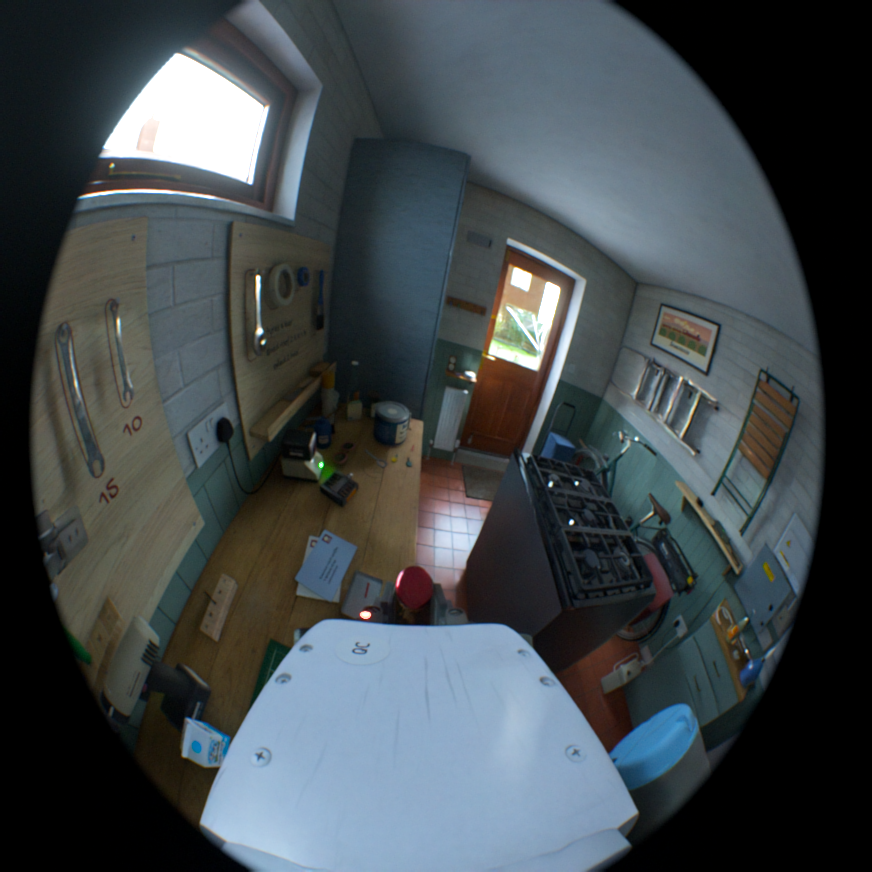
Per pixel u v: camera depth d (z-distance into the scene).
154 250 0.139
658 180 0.392
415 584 0.136
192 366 0.318
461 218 1.572
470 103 0.579
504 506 1.155
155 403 0.221
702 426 0.906
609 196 0.780
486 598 1.088
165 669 0.105
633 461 1.662
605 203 0.868
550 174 0.920
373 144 0.685
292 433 0.688
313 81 0.274
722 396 0.709
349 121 0.554
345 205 0.824
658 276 1.167
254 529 0.520
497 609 0.931
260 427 0.591
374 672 0.052
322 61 0.225
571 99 0.332
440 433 2.400
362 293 1.022
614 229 1.070
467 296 1.871
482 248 1.679
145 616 0.141
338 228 0.875
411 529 0.688
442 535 1.801
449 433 2.398
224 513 0.475
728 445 0.644
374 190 0.799
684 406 1.101
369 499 0.740
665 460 1.272
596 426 2.290
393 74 0.439
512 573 0.895
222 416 0.442
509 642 0.071
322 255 0.793
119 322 0.107
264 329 0.558
